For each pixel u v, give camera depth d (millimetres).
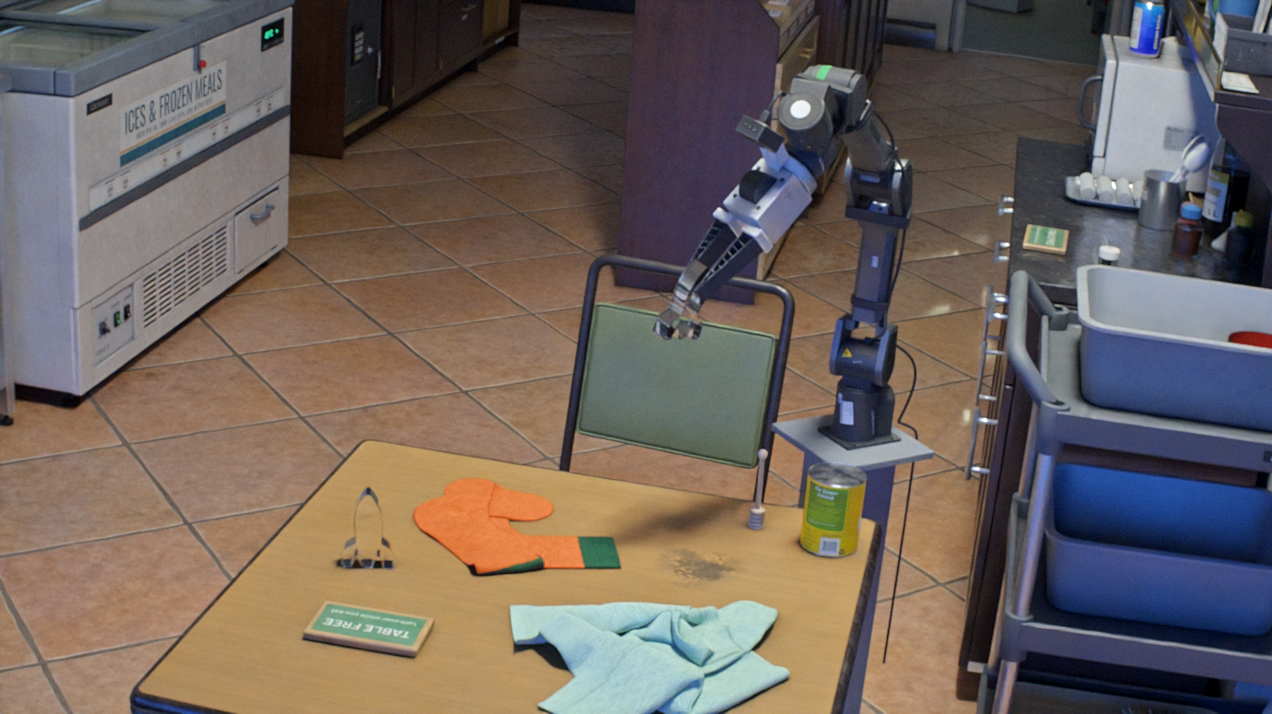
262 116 5120
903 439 2681
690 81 5249
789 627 2135
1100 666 3256
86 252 4199
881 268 2567
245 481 4038
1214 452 2435
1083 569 2632
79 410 4332
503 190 6405
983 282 5811
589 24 9509
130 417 4318
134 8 5281
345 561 2207
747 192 2204
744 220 2222
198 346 4791
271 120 5190
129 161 4351
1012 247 3231
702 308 5371
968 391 4890
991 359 5138
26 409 4311
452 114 7419
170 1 5248
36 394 4402
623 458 4316
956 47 9566
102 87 4154
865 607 2215
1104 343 2515
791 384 4845
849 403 2626
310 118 6622
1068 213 3480
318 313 5097
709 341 2873
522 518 2351
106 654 3286
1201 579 2598
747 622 2124
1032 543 2548
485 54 8462
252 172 5125
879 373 2593
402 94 7157
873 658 3500
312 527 2287
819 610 2180
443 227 5944
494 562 2207
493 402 4582
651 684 1943
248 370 4659
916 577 3837
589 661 2000
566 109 7638
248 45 4957
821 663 2060
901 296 5613
